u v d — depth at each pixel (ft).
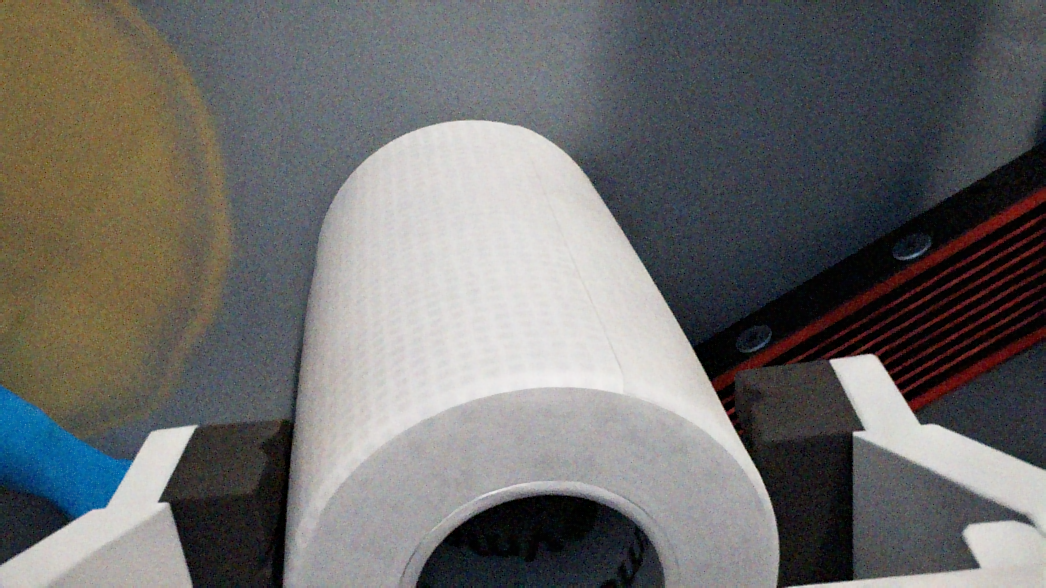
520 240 0.383
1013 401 0.628
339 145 0.519
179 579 0.363
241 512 0.359
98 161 0.505
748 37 0.523
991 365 0.572
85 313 0.533
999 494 0.302
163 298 0.538
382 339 0.342
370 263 0.400
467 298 0.344
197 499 0.357
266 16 0.491
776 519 0.363
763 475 0.357
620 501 0.314
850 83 0.539
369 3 0.495
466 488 0.307
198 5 0.486
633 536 0.365
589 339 0.320
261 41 0.495
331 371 0.354
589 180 0.526
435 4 0.499
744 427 0.388
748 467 0.318
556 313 0.332
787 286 0.579
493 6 0.502
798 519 0.359
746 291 0.578
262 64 0.500
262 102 0.506
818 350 0.562
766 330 0.558
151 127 0.501
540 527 0.415
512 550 0.406
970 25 0.535
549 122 0.527
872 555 0.354
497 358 0.307
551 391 0.298
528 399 0.298
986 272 0.552
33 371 0.542
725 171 0.549
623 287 0.374
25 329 0.533
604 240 0.415
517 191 0.429
